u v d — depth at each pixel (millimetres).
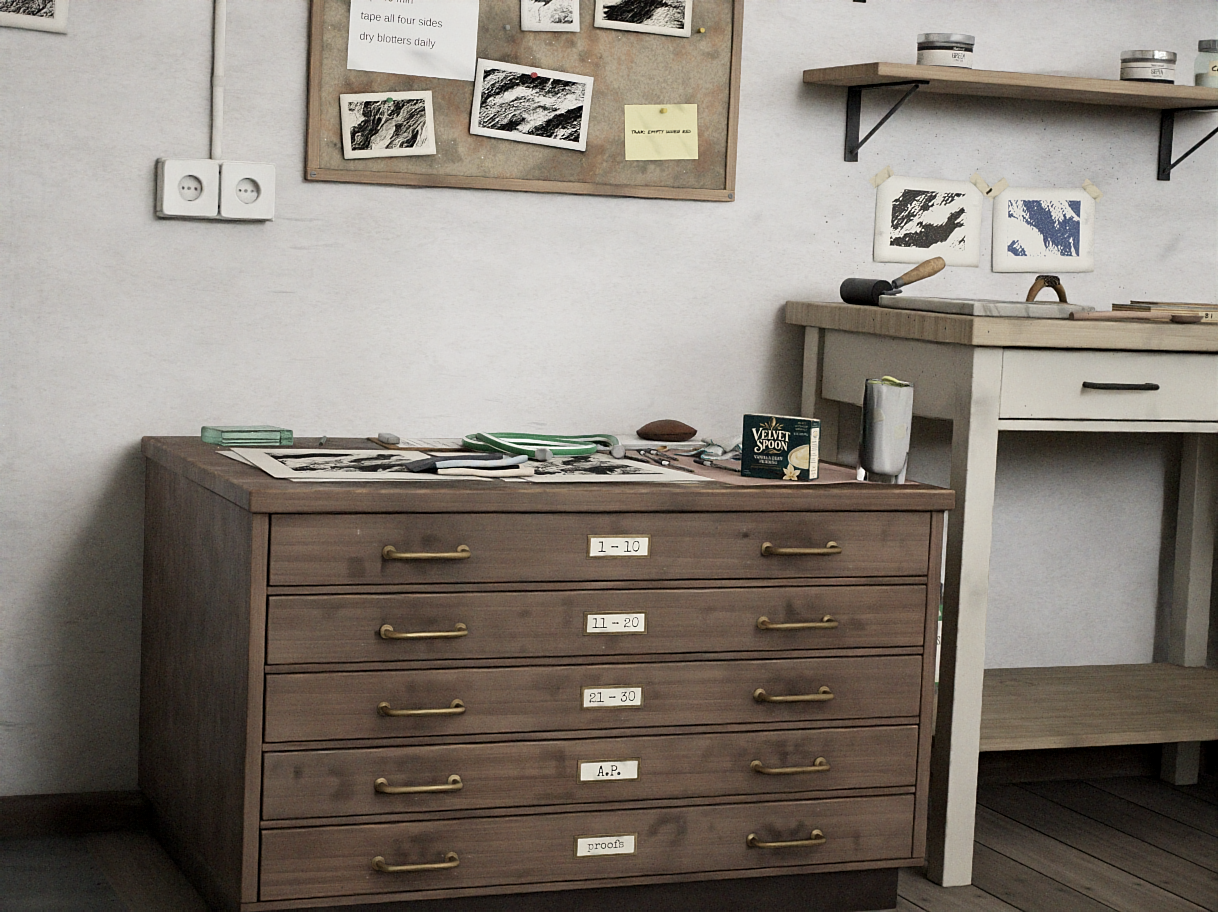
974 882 3572
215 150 3600
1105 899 3511
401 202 3737
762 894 3324
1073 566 4280
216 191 3584
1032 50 4137
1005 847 3792
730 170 3923
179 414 3639
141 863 3475
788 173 3985
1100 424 3566
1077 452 4258
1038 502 4238
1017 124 4142
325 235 3696
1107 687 4035
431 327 3777
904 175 4068
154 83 3573
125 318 3593
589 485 3157
